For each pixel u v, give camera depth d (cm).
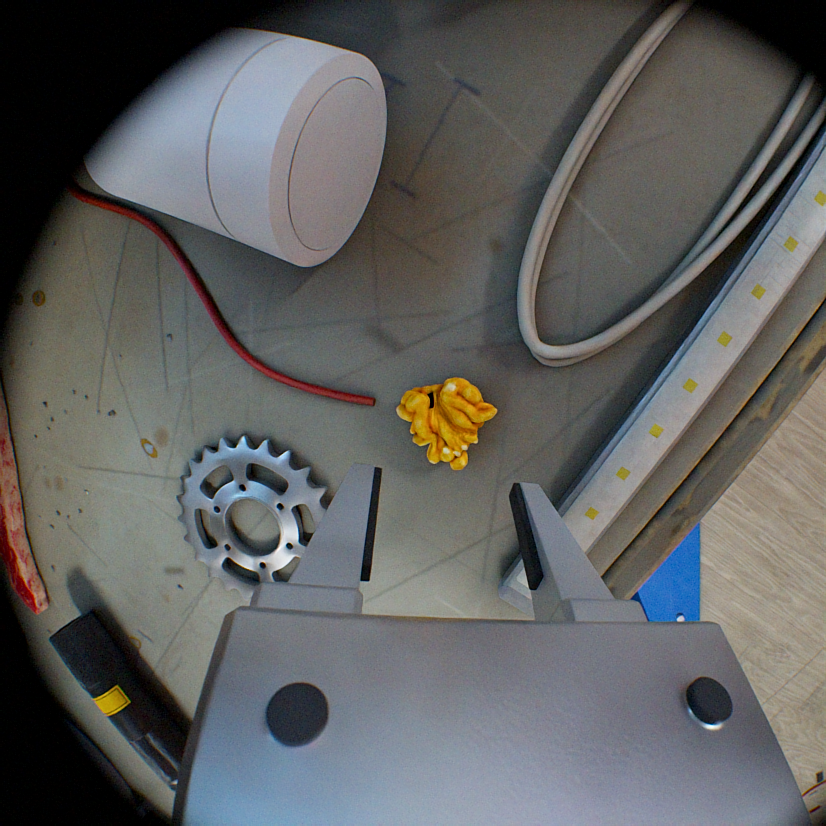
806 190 11.0
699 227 12.6
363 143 10.8
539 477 15.1
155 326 15.1
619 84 11.1
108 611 19.2
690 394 12.9
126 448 16.6
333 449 15.7
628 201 12.6
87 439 16.8
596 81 11.7
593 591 9.2
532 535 10.7
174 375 15.6
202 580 17.9
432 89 12.3
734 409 13.9
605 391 14.1
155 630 19.1
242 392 15.4
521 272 12.8
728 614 102.7
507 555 16.0
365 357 14.7
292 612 5.0
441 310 14.0
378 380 14.8
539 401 14.4
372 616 5.3
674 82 11.5
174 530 17.4
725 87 11.3
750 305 12.0
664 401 13.0
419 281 13.8
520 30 11.5
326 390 14.8
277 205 9.1
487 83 12.1
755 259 11.7
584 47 11.5
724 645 6.1
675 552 98.5
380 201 13.3
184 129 8.2
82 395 16.2
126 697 18.3
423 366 14.5
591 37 11.4
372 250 13.7
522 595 15.4
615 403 14.2
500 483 15.3
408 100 12.4
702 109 11.6
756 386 13.6
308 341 14.7
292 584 7.4
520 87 12.0
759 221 12.3
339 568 8.1
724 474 14.5
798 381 13.4
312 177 9.6
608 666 5.4
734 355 12.5
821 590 98.7
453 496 15.7
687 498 14.8
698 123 11.8
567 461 14.9
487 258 13.5
